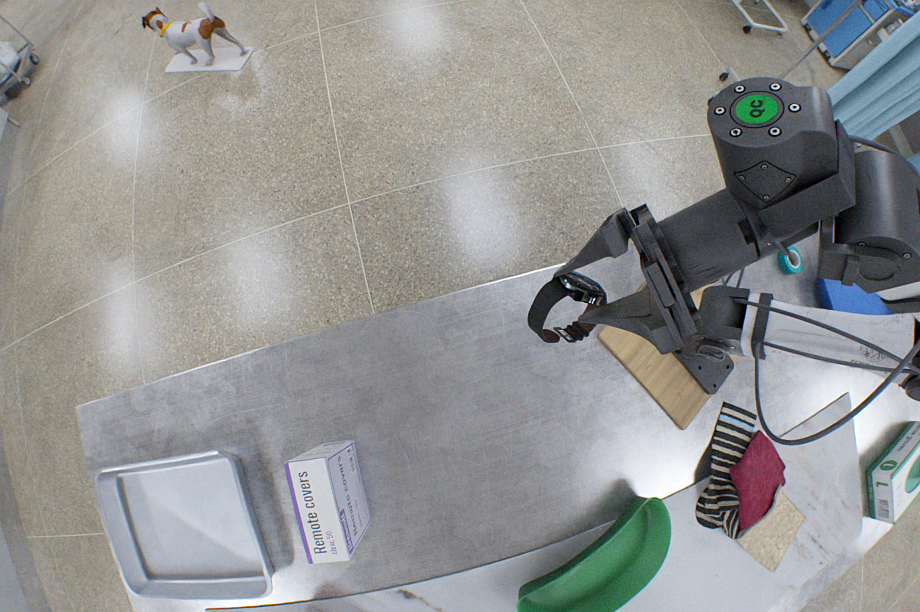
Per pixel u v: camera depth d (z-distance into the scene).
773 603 0.480
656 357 0.527
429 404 0.515
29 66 1.568
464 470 0.504
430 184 1.494
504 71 1.598
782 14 1.878
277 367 0.511
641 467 0.514
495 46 1.621
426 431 0.509
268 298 1.401
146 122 1.499
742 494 0.481
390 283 1.430
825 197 0.149
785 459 0.520
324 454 0.397
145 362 1.336
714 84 1.672
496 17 1.655
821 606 1.284
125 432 0.481
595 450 0.515
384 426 0.508
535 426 0.516
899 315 0.247
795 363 0.548
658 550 0.464
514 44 1.629
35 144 1.464
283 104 1.529
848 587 1.301
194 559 0.457
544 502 0.502
